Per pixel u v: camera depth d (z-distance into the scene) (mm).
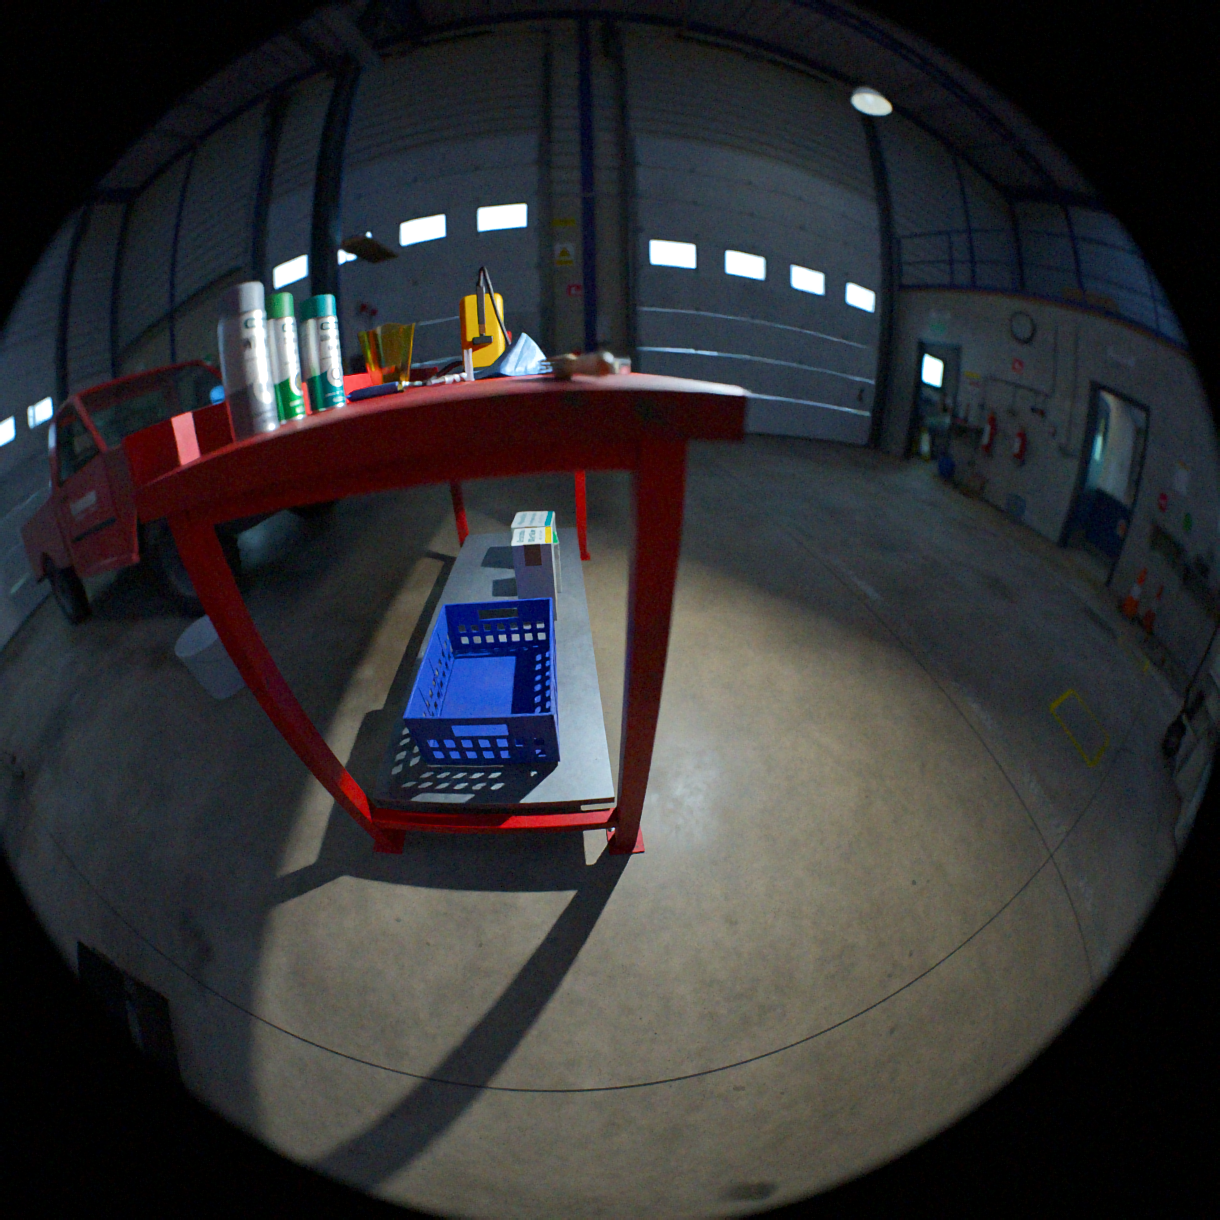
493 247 3650
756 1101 216
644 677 476
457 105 2203
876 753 915
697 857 746
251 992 296
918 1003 282
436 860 733
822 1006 379
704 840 781
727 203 3393
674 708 1144
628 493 2816
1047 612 1382
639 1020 432
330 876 643
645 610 421
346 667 1287
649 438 296
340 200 1797
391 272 3609
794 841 743
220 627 379
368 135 2195
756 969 496
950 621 1412
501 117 2458
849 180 2890
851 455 4615
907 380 4492
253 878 566
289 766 894
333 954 475
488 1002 458
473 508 2640
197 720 959
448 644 1035
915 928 454
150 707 942
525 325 4293
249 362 288
